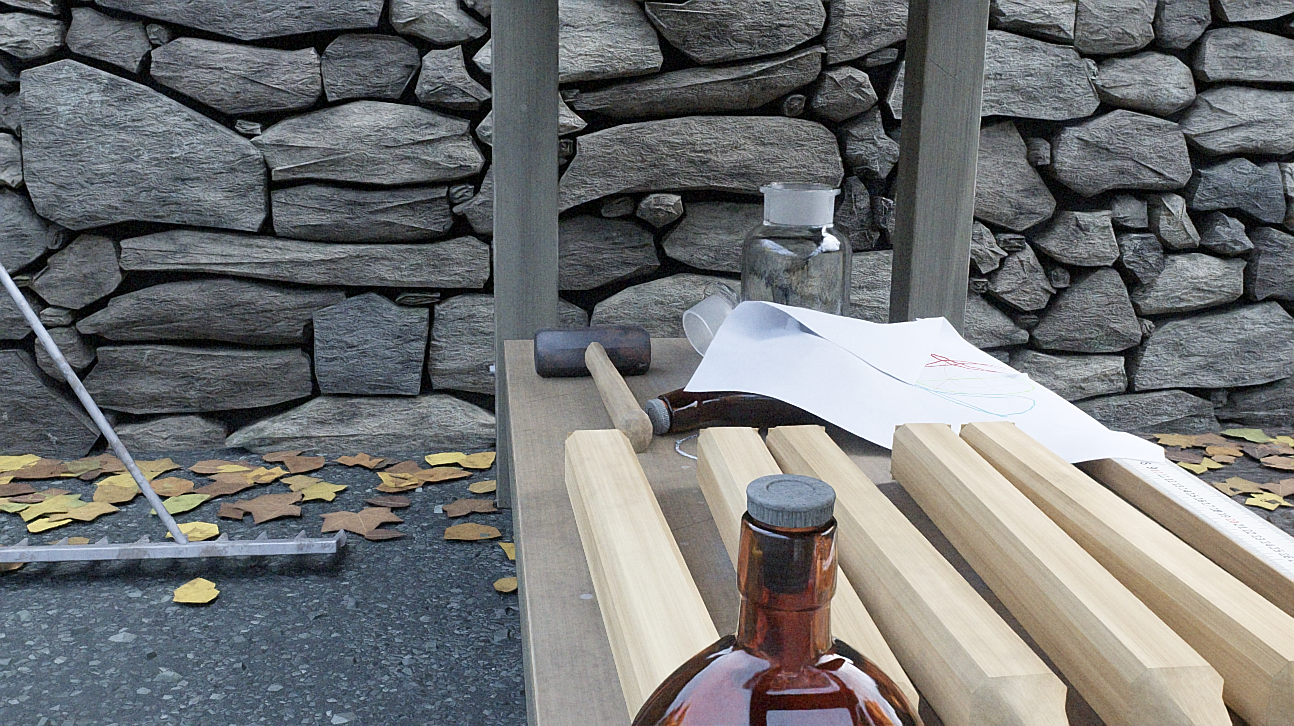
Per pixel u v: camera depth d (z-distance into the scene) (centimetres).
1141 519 78.1
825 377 108.1
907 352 118.7
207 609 119.8
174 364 161.5
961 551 82.3
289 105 157.3
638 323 168.1
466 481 155.5
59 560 123.1
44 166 154.1
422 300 164.6
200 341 167.1
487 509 145.3
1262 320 178.9
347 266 161.6
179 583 125.3
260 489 151.4
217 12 154.0
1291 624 64.1
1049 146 172.4
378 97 164.9
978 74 140.9
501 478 145.6
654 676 58.3
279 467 157.5
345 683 106.8
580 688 66.3
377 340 163.3
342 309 162.7
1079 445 101.1
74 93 153.1
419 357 164.5
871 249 176.4
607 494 80.9
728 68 164.9
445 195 162.2
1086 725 63.4
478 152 162.4
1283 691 60.2
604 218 167.4
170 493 147.9
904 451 94.2
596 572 75.1
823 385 107.4
